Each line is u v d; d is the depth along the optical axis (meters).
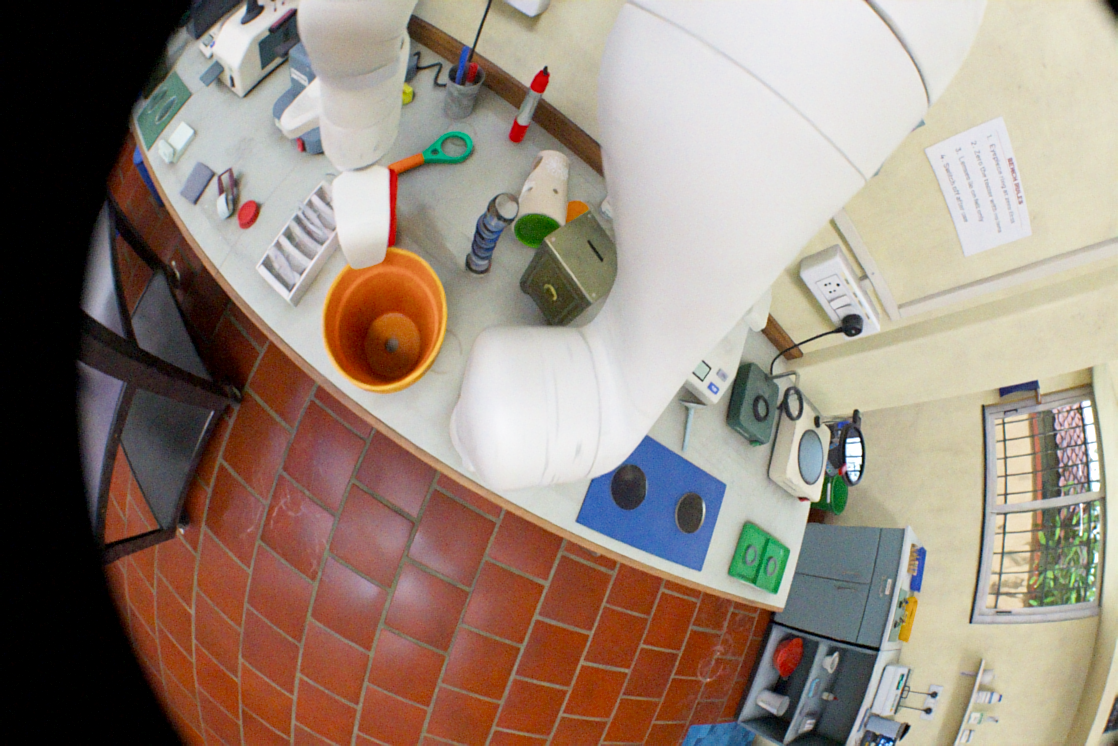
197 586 0.324
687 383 0.643
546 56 0.444
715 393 0.653
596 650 1.245
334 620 0.706
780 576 0.734
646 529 0.567
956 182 0.349
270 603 0.556
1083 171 0.166
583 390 0.186
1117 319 0.218
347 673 0.669
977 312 0.480
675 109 0.065
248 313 0.255
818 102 0.055
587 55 0.430
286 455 0.725
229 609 0.414
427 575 0.953
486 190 0.491
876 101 0.053
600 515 0.525
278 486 0.685
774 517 0.768
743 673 1.684
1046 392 1.239
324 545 0.755
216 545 0.451
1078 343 0.326
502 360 0.167
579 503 0.513
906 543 1.397
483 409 0.160
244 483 0.594
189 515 0.381
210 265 0.202
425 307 0.362
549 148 0.569
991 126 0.248
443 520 1.027
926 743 0.869
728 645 1.648
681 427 0.646
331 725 0.534
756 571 0.702
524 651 1.083
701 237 0.090
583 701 1.157
